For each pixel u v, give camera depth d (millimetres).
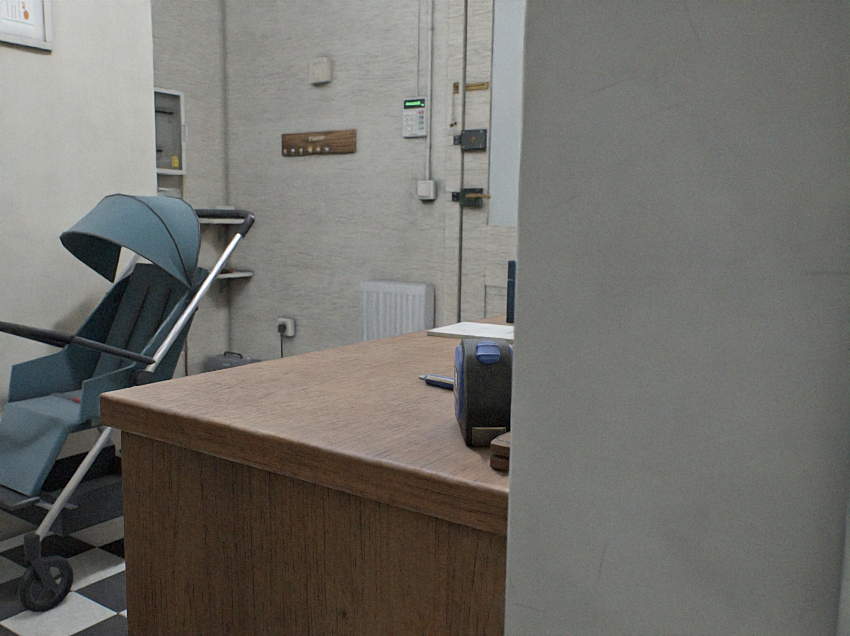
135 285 2525
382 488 480
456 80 3318
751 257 209
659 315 225
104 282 2662
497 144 3273
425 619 486
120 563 2296
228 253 2391
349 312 3806
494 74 3248
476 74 3276
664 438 228
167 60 3840
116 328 2497
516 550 260
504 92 3230
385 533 498
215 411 592
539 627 258
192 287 2312
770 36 201
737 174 209
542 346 247
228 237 4246
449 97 3346
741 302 212
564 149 236
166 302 2398
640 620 238
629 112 224
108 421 641
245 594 583
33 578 1970
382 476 479
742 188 209
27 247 2433
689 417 223
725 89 208
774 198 204
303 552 543
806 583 209
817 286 201
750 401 213
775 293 206
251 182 4102
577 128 233
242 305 4237
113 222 2207
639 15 219
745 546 218
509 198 3266
